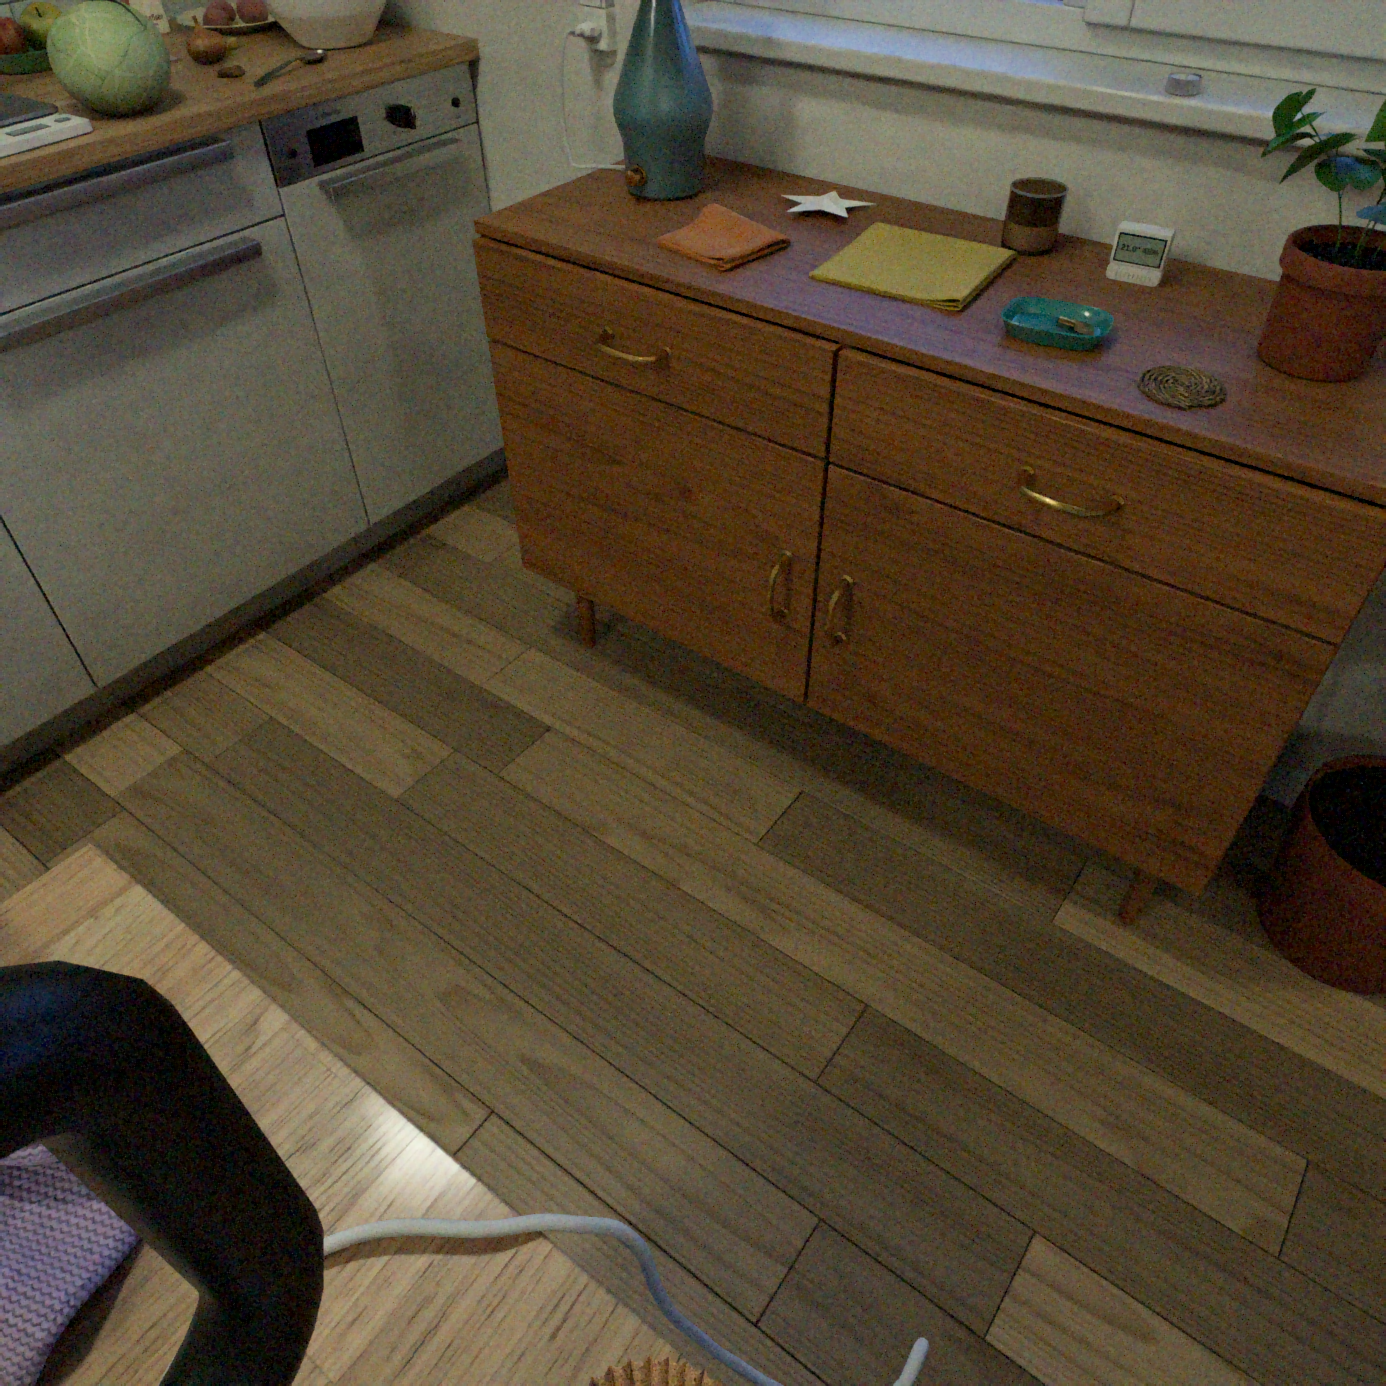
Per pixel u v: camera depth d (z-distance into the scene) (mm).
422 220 1918
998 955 1498
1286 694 1095
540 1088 1361
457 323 2087
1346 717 1558
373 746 1814
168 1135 115
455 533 2282
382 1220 396
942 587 1295
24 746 1784
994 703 1352
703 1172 1281
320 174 1720
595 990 1464
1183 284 1268
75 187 1402
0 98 1474
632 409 1453
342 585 2150
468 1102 1348
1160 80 1277
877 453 1240
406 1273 382
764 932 1531
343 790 1741
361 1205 400
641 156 1459
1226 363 1115
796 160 1590
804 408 1268
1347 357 1060
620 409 1467
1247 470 1000
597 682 1927
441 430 2170
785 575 1454
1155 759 1246
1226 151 1246
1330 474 959
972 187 1452
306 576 2130
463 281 2055
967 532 1225
